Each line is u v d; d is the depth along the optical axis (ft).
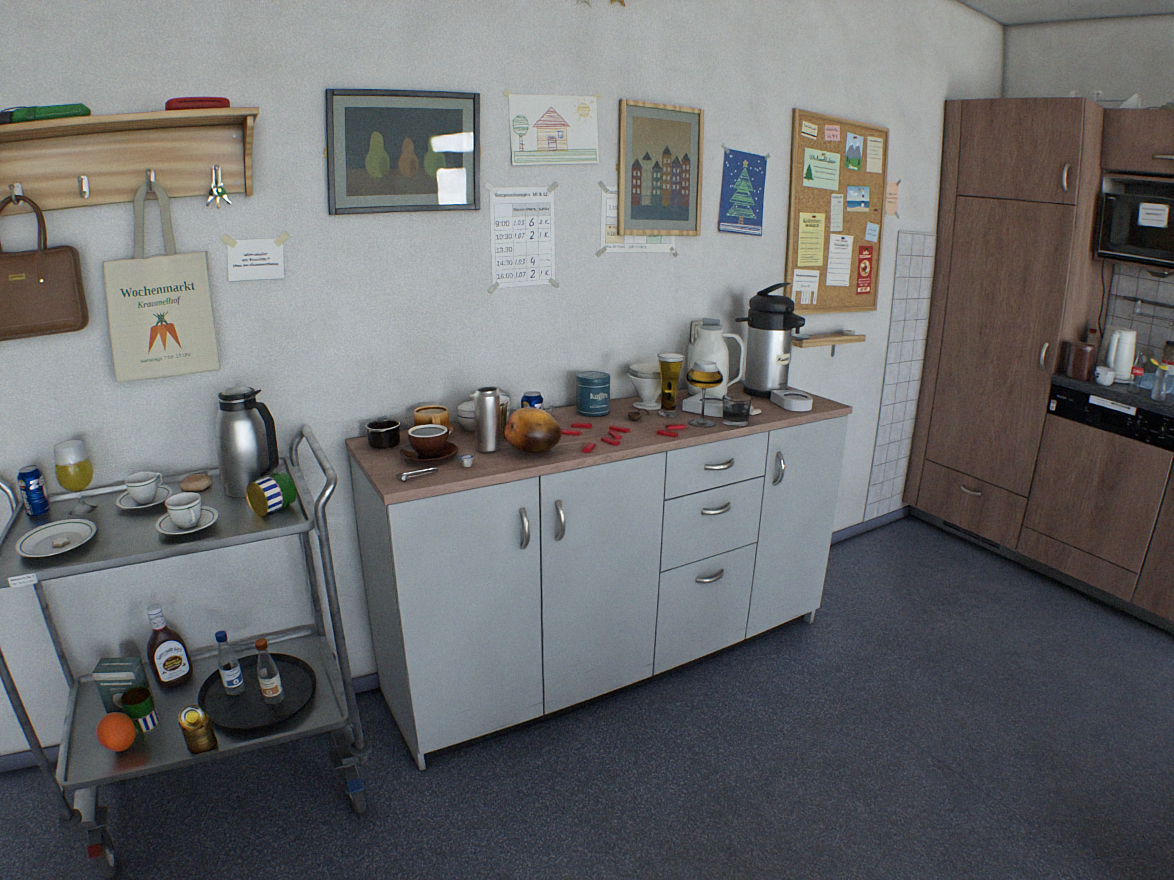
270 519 4.898
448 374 6.764
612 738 6.669
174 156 4.899
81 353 4.987
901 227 9.573
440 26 5.700
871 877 4.904
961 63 9.385
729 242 8.033
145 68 4.605
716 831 5.500
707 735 6.693
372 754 6.311
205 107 4.642
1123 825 4.972
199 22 4.699
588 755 6.434
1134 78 8.121
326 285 5.922
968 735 6.423
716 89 7.338
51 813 4.993
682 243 7.703
